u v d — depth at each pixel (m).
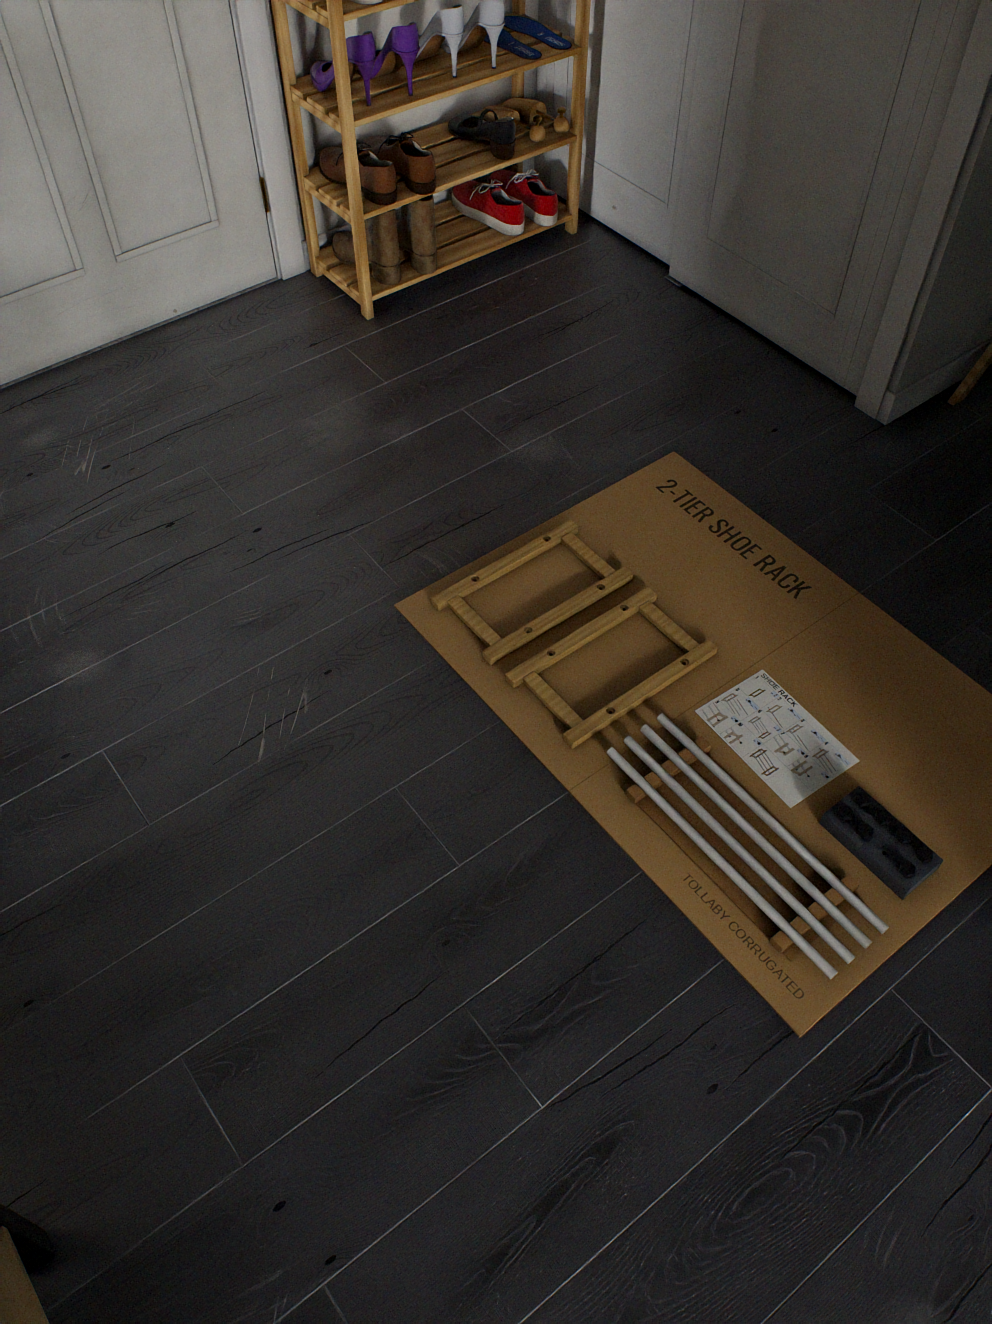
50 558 2.202
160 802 1.838
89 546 2.224
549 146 2.742
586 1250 1.409
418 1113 1.519
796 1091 1.538
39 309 2.494
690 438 2.445
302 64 2.511
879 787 1.854
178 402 2.522
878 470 2.379
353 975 1.646
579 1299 1.373
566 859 1.773
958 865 1.760
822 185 2.312
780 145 2.350
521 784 1.864
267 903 1.721
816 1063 1.564
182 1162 1.476
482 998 1.624
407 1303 1.370
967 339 2.481
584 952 1.671
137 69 2.290
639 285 2.836
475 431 2.457
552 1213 1.437
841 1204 1.444
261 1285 1.382
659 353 2.647
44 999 1.620
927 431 2.464
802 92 2.238
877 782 1.861
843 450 2.421
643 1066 1.561
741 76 2.343
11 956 1.662
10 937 1.682
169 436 2.445
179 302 2.712
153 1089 1.537
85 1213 1.434
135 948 1.672
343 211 2.558
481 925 1.699
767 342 2.678
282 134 2.578
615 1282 1.386
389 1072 1.554
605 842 1.793
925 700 1.972
